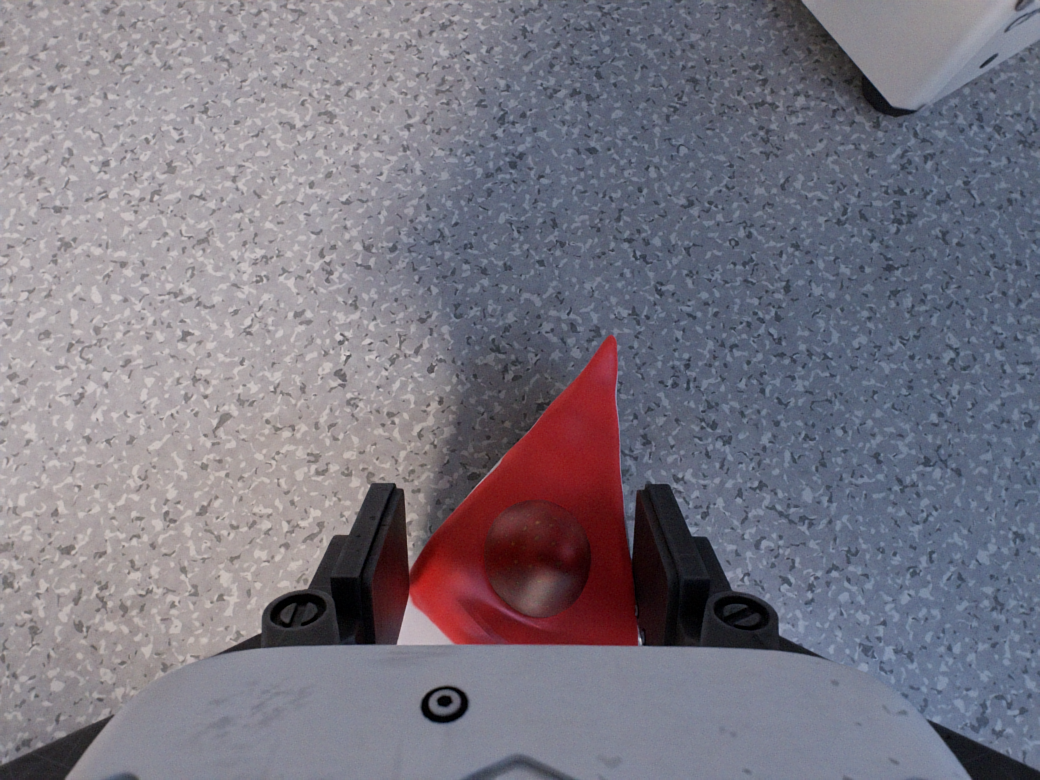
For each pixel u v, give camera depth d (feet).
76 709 0.694
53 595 0.720
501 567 0.474
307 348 0.797
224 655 0.292
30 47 0.880
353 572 0.414
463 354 0.803
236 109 0.870
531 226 0.848
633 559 0.545
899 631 0.747
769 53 0.925
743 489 0.778
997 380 0.824
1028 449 0.804
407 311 0.813
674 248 0.848
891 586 0.759
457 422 0.783
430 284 0.823
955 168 0.894
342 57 0.896
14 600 0.717
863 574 0.761
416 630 0.574
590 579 0.533
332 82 0.886
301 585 0.733
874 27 0.811
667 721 0.257
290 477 0.760
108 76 0.874
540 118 0.886
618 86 0.902
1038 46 0.947
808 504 0.777
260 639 0.397
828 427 0.800
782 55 0.925
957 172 0.892
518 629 0.532
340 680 0.277
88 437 0.761
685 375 0.809
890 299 0.844
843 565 0.762
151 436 0.765
